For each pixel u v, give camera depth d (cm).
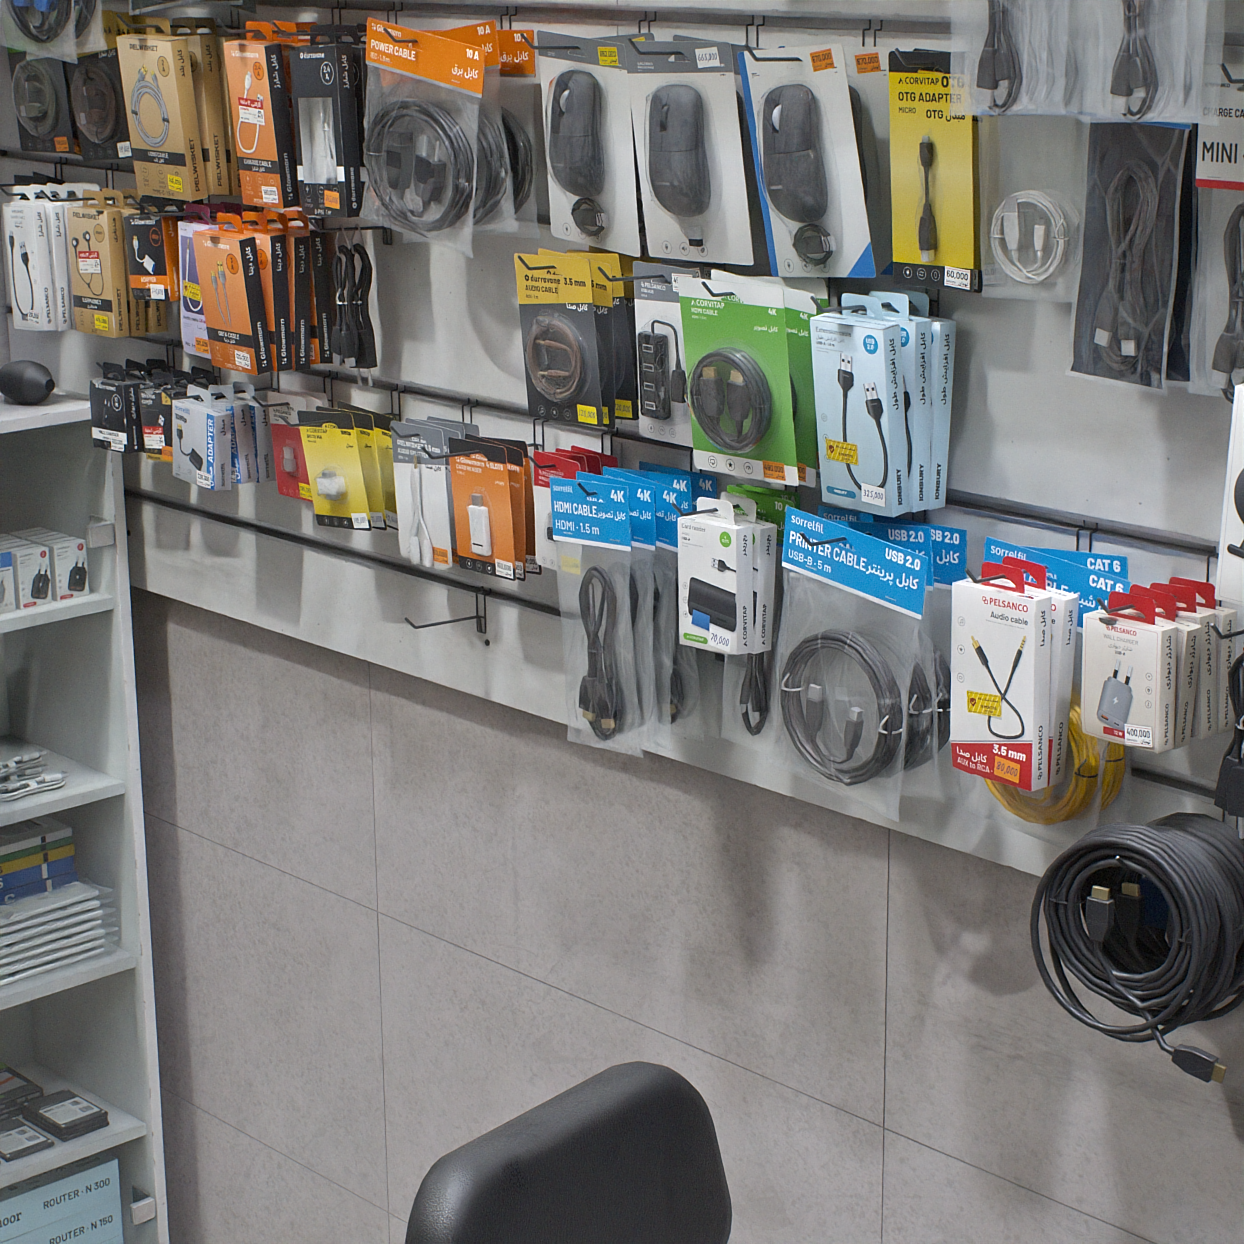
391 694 303.7
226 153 293.2
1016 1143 245.4
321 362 289.9
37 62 316.2
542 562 264.7
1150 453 216.1
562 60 246.2
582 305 246.7
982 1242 251.0
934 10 223.8
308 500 294.6
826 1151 264.6
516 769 289.4
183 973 349.0
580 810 282.7
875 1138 259.1
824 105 223.1
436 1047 310.2
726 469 238.0
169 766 341.9
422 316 281.8
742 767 258.6
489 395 276.1
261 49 273.4
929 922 248.3
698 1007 274.7
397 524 286.3
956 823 239.3
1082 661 210.0
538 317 251.8
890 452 223.5
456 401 282.1
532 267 246.5
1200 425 212.0
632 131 247.0
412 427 275.5
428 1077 312.6
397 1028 315.3
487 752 292.6
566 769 283.2
